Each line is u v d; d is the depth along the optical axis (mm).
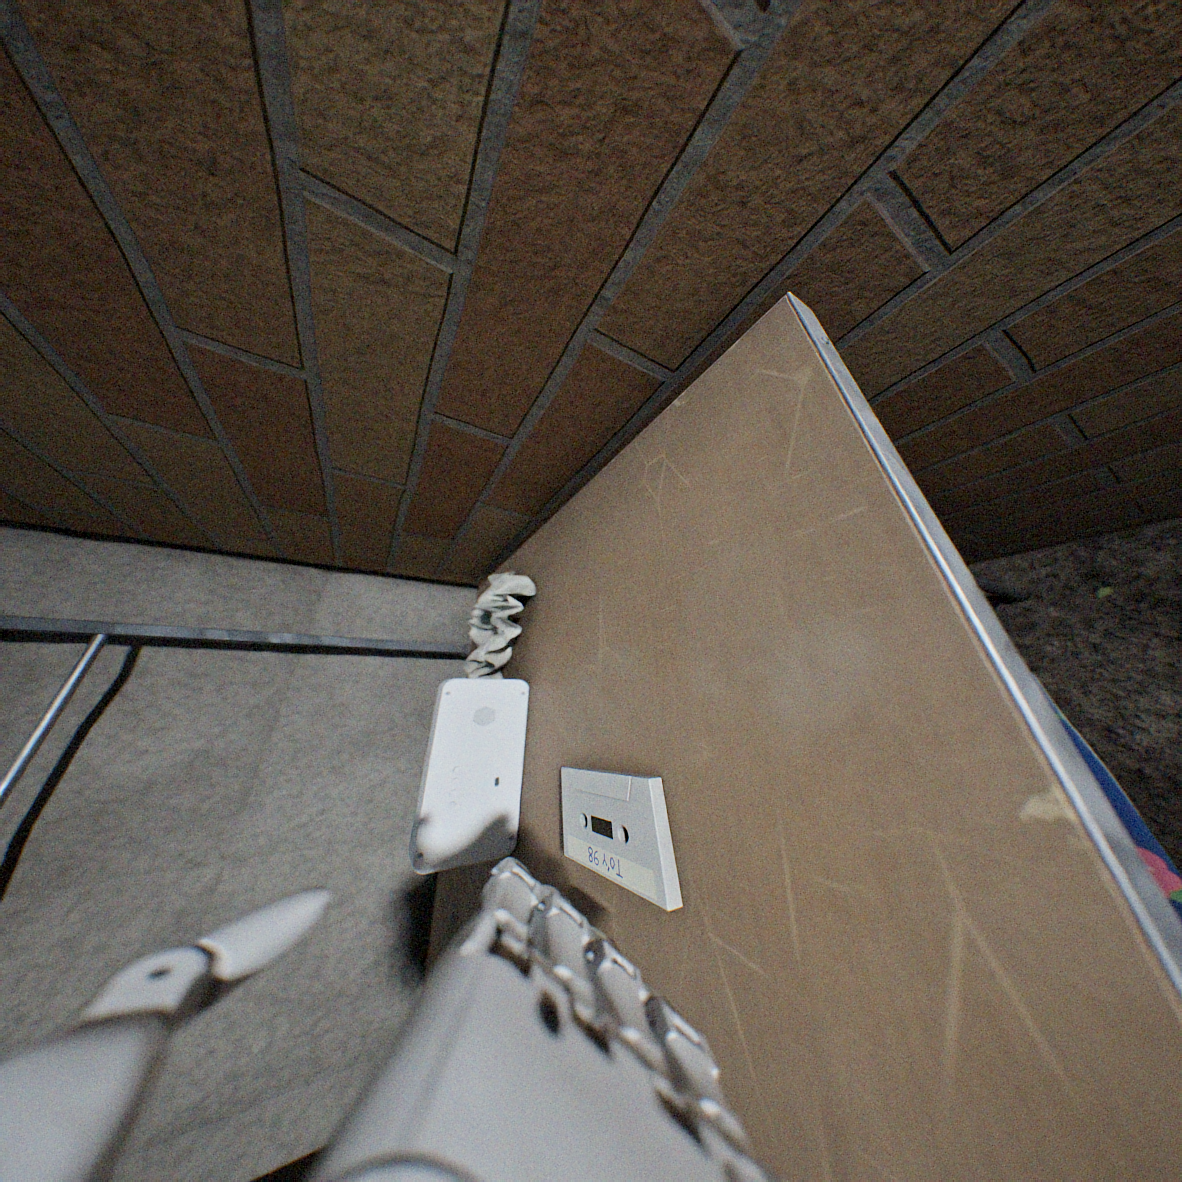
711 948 147
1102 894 78
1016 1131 80
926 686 110
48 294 215
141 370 264
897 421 319
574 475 391
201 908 443
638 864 179
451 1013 58
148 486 404
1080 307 227
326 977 453
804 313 187
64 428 318
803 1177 108
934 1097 91
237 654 554
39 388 278
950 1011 92
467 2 126
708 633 186
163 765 458
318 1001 443
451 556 604
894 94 146
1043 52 137
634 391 285
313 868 500
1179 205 180
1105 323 237
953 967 93
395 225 185
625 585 262
